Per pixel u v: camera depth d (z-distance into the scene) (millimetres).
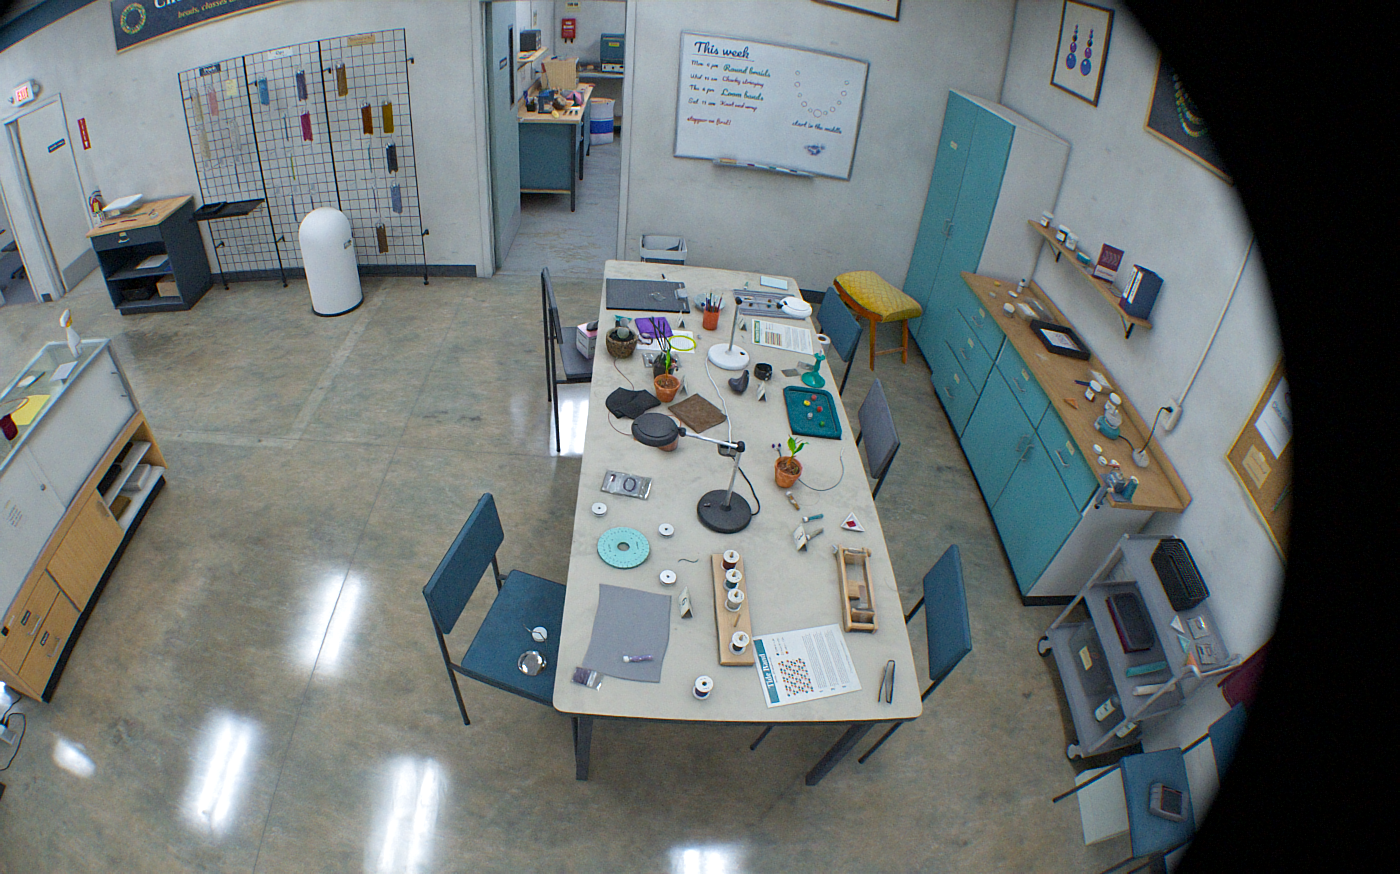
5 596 1820
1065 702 2115
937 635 1685
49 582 2103
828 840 1853
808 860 1807
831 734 2158
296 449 3274
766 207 4010
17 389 3818
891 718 1452
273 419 3458
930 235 3679
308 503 2995
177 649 2357
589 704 1523
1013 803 1832
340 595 2616
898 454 3282
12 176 3904
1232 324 1434
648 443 1765
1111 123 2017
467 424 3417
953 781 1951
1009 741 2033
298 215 4334
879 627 1659
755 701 1517
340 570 2712
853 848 1819
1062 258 2711
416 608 2584
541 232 5231
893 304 3589
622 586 1783
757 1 3018
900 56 3073
